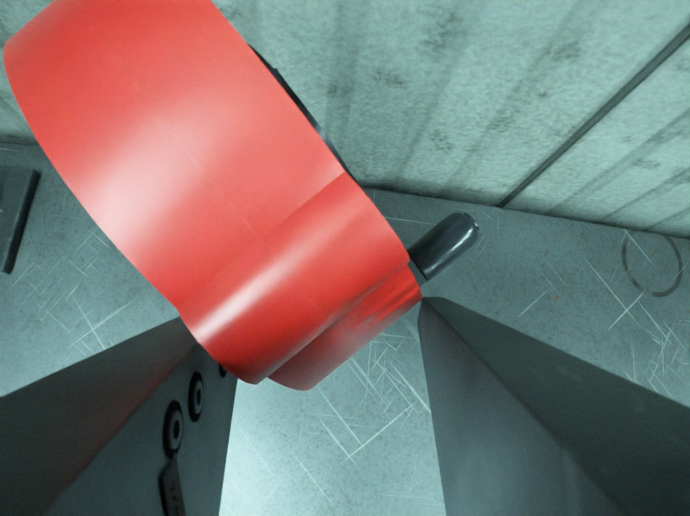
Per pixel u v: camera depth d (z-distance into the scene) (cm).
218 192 7.3
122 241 7.1
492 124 35.4
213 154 7.2
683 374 42.6
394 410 39.0
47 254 39.2
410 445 38.3
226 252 7.6
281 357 8.1
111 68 7.1
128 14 7.2
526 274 43.6
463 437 8.0
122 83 7.0
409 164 43.4
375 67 30.5
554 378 6.2
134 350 7.3
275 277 7.5
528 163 40.5
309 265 7.5
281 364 8.4
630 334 43.1
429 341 10.9
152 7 7.2
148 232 7.2
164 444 6.0
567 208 48.5
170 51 7.0
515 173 42.5
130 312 38.7
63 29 7.5
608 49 25.9
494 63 28.7
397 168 44.4
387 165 44.0
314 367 10.1
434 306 10.7
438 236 15.6
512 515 5.6
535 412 5.2
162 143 7.0
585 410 5.2
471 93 32.0
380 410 38.8
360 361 39.8
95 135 7.0
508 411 5.9
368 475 37.3
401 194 44.4
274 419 37.7
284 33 28.2
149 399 5.6
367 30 27.3
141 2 7.3
